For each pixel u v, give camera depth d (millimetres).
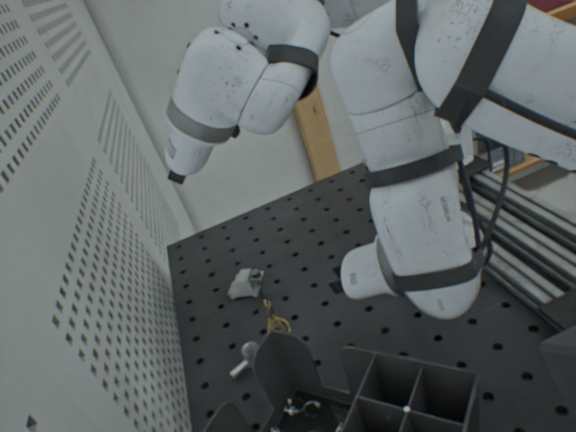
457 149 444
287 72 472
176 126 498
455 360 574
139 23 1696
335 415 555
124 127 1363
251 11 490
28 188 528
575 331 128
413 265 438
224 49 451
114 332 606
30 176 548
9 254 427
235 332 730
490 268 668
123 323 654
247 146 2021
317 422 555
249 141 2013
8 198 471
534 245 654
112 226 804
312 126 1963
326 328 681
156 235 1161
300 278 793
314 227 910
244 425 519
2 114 547
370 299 704
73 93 923
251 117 474
